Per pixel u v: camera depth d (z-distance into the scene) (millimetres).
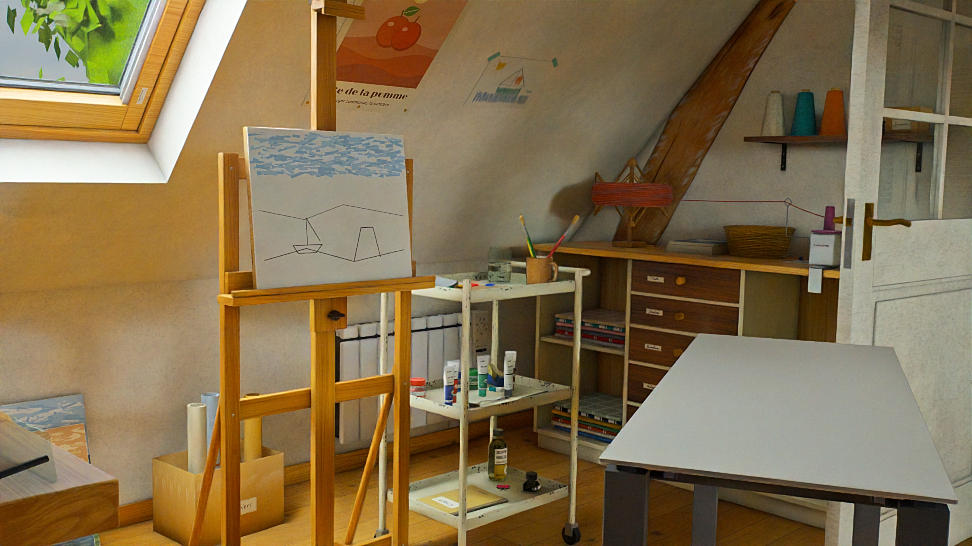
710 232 3876
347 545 2810
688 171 3923
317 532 2432
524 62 3192
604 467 3795
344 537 3016
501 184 3719
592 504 3365
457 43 2945
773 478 1307
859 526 2384
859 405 1738
